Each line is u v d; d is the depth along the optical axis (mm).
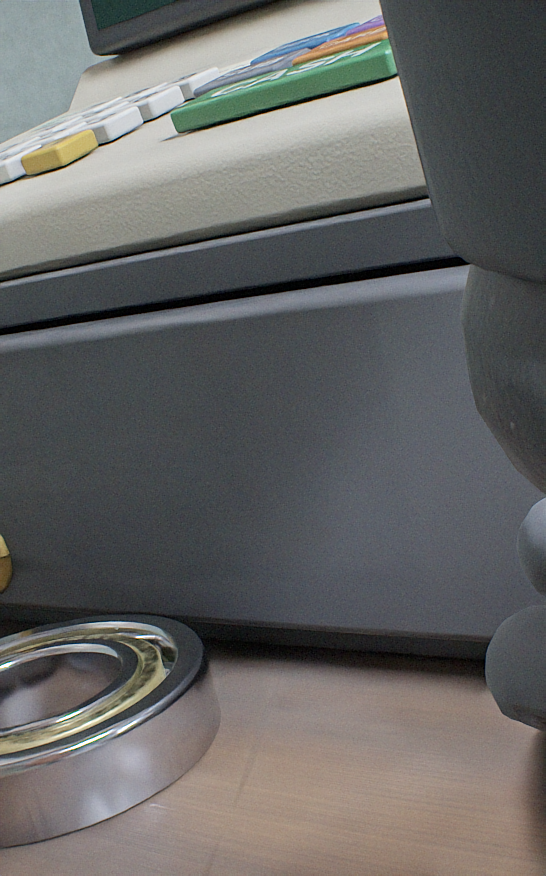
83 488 302
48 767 224
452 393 229
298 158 273
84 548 310
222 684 284
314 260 257
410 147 255
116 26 577
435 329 227
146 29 567
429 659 271
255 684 279
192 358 266
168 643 274
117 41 580
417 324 229
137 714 234
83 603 317
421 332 229
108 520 300
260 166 280
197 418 271
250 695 274
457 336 225
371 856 198
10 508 323
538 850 188
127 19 570
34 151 372
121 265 291
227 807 225
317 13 512
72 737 229
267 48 518
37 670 282
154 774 235
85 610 318
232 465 269
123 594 306
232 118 322
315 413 251
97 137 385
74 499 306
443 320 225
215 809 225
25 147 405
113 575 306
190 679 248
